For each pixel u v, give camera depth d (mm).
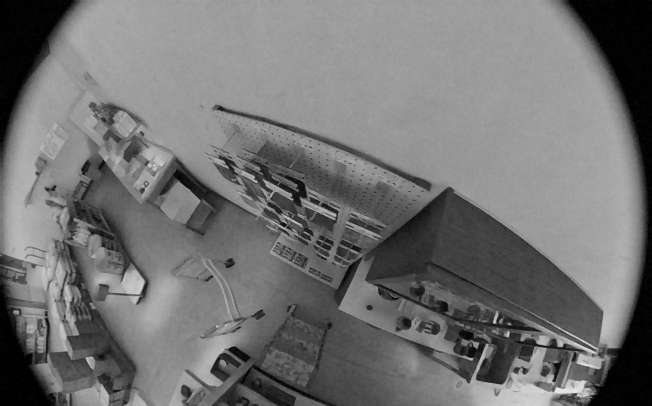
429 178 406
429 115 274
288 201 541
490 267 317
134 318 1802
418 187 411
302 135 465
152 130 1260
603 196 105
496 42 113
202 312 1917
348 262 961
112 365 1201
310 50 264
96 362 1016
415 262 402
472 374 914
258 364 1117
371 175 466
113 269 1775
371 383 1638
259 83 386
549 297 272
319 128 450
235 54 320
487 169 285
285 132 476
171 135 1103
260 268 2118
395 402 1523
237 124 542
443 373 1605
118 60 430
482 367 1049
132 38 297
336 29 211
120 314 1792
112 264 1759
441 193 415
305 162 568
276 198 568
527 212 284
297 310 1957
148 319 1823
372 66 248
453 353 993
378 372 1684
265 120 516
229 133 621
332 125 420
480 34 118
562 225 225
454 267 323
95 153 2542
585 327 198
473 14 102
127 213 2389
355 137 420
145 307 1879
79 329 1125
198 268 2105
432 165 368
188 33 278
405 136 344
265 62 321
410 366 1684
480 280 310
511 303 287
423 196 426
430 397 1500
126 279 1925
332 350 1797
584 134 94
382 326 1103
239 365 1525
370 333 1854
